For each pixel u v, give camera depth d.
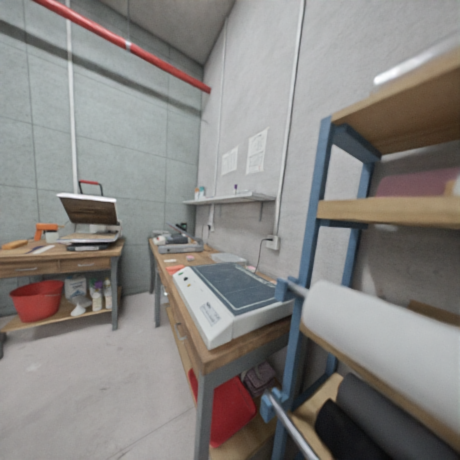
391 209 0.312
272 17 1.081
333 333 0.287
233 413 0.791
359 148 0.489
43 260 1.167
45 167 1.547
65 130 1.580
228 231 1.579
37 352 1.210
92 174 1.736
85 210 1.415
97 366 1.141
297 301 0.491
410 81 0.291
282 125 1.003
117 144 1.810
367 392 0.517
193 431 0.843
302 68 0.884
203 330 0.479
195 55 2.031
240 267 0.961
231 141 1.537
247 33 1.323
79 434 0.798
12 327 1.213
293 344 0.503
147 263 2.172
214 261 1.321
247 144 1.317
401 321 0.235
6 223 1.472
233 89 1.510
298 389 0.810
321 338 0.427
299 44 0.892
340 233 0.717
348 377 0.562
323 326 0.302
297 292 0.401
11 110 1.392
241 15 1.400
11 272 1.094
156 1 1.535
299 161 0.898
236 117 1.463
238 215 1.427
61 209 1.650
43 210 1.584
